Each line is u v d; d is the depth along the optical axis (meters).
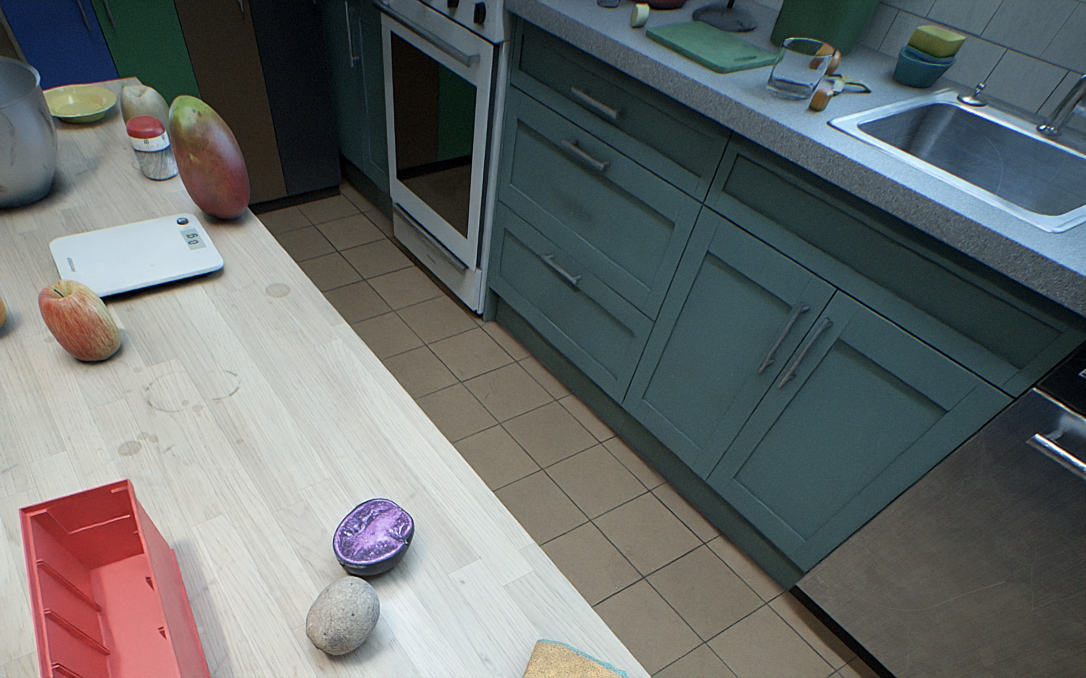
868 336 1.091
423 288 2.313
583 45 1.278
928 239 0.947
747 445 1.440
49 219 0.748
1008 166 1.084
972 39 1.126
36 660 0.431
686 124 1.197
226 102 2.144
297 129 2.335
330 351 0.635
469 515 0.523
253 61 2.093
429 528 0.513
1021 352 0.918
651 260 1.435
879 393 1.127
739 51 1.174
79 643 0.398
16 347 0.614
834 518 1.329
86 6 1.776
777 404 1.317
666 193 1.309
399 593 0.476
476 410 1.953
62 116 0.863
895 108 1.075
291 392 0.597
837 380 1.184
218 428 0.566
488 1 1.428
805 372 1.227
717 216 1.232
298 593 0.472
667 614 1.565
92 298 0.565
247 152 2.305
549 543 1.673
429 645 0.453
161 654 0.436
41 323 0.637
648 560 1.657
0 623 0.446
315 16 2.086
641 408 1.699
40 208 0.761
